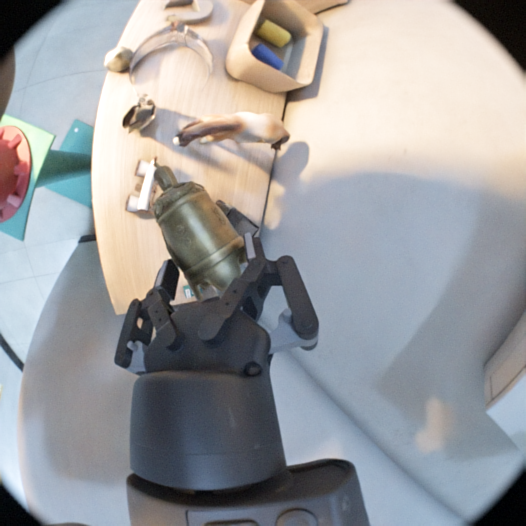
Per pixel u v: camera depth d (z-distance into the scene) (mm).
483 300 110
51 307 343
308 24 144
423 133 137
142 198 223
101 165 209
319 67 220
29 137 102
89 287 477
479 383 95
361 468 183
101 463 118
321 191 308
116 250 297
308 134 300
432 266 172
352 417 284
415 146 154
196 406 51
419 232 182
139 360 101
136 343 112
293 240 388
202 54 177
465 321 131
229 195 376
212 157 314
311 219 339
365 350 268
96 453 129
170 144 260
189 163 298
